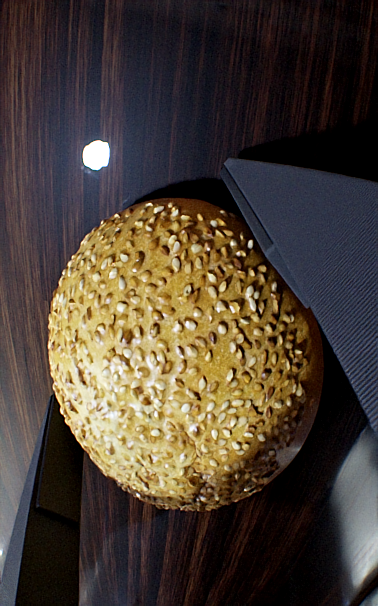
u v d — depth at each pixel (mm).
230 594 167
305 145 72
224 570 155
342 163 72
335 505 121
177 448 67
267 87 68
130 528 151
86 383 68
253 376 62
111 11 66
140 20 66
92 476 138
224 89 70
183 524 141
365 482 113
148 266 63
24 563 64
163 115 75
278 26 62
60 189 87
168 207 69
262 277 64
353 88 64
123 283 63
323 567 142
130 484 79
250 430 65
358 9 57
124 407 66
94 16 67
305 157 73
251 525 134
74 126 79
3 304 108
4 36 71
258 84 69
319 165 73
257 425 65
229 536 140
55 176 86
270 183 52
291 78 67
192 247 62
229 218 69
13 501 166
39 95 77
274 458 71
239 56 67
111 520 151
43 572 66
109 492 141
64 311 71
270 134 73
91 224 90
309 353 69
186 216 66
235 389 62
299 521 128
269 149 74
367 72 62
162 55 69
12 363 119
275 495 123
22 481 154
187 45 68
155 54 69
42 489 77
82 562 181
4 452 146
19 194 90
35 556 67
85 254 72
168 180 82
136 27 67
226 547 144
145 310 62
